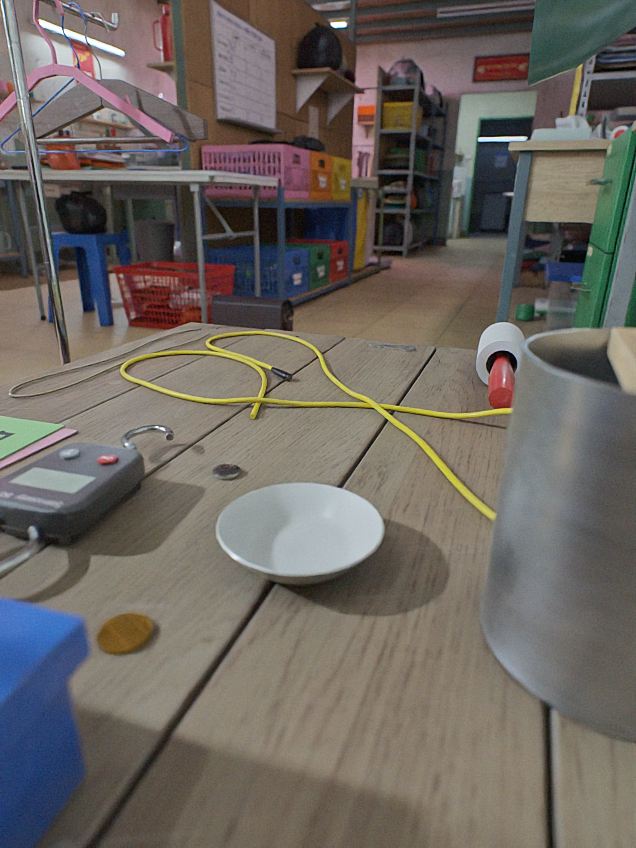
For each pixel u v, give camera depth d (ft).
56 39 17.007
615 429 0.562
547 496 0.644
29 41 16.162
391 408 1.695
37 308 10.934
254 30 11.446
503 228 44.288
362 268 17.541
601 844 0.559
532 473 0.661
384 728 0.676
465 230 35.688
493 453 1.427
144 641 0.791
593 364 0.833
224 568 0.959
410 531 1.081
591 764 0.637
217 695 0.717
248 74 11.468
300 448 1.429
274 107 12.748
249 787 0.606
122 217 20.786
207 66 10.159
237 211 11.920
